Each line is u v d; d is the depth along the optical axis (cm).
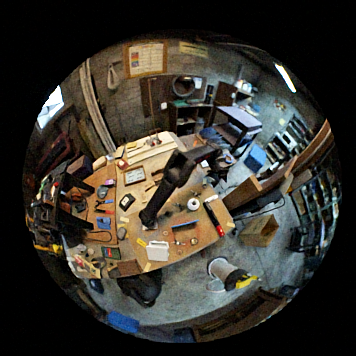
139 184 67.1
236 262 116.7
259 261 112.6
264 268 103.3
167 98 138.1
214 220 52.7
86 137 109.1
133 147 78.7
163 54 49.4
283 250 114.0
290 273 71.9
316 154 14.9
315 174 89.3
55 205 19.4
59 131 56.5
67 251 31.8
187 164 31.3
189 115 187.2
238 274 62.6
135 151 73.6
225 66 83.9
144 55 41.5
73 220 32.6
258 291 73.0
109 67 34.8
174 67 81.2
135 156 74.7
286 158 180.0
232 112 105.9
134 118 147.7
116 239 48.3
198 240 54.1
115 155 72.8
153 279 64.9
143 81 88.9
